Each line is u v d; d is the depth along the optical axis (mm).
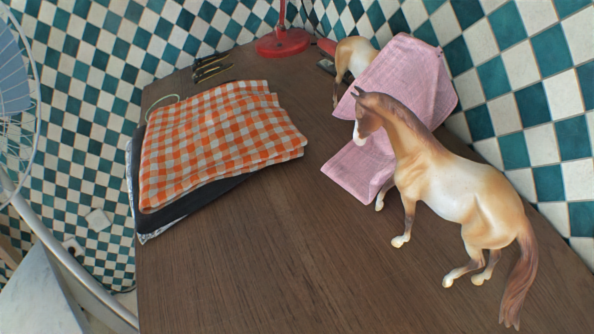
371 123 221
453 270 228
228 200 352
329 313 243
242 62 658
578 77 187
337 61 396
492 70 305
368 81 329
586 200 207
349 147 397
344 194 342
